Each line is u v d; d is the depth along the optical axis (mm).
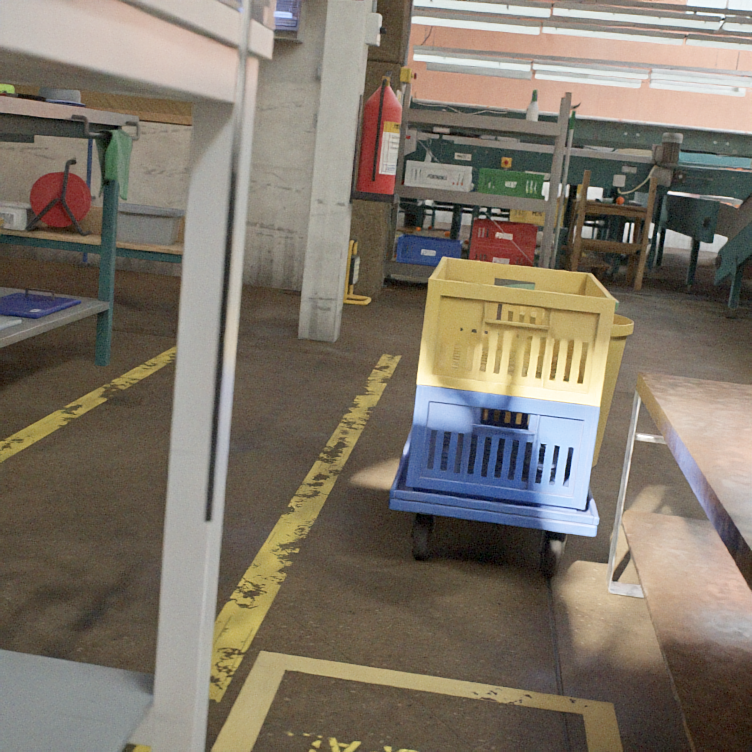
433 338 2037
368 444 3003
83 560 1999
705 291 8544
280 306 5405
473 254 6722
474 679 1693
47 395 3175
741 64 13729
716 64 12492
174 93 858
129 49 679
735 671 1448
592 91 14009
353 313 5425
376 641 1791
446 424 2076
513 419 2548
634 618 1994
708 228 7588
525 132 6386
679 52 13790
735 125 13881
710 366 4934
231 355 1041
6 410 2966
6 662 1128
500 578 2122
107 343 3626
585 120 8896
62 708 1050
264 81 5871
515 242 6686
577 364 2024
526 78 12738
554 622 1945
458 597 2007
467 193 6481
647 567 1807
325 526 2313
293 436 3005
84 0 603
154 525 2215
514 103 14155
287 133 5911
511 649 1813
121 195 3287
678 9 8228
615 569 2235
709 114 13893
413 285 6895
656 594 1692
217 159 975
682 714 1323
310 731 1493
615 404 3881
